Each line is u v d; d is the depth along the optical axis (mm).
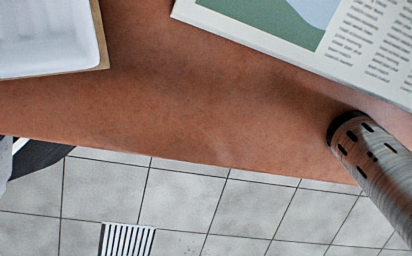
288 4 285
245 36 294
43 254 1419
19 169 1009
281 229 1497
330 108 350
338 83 337
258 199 1395
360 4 291
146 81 314
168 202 1350
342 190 1424
